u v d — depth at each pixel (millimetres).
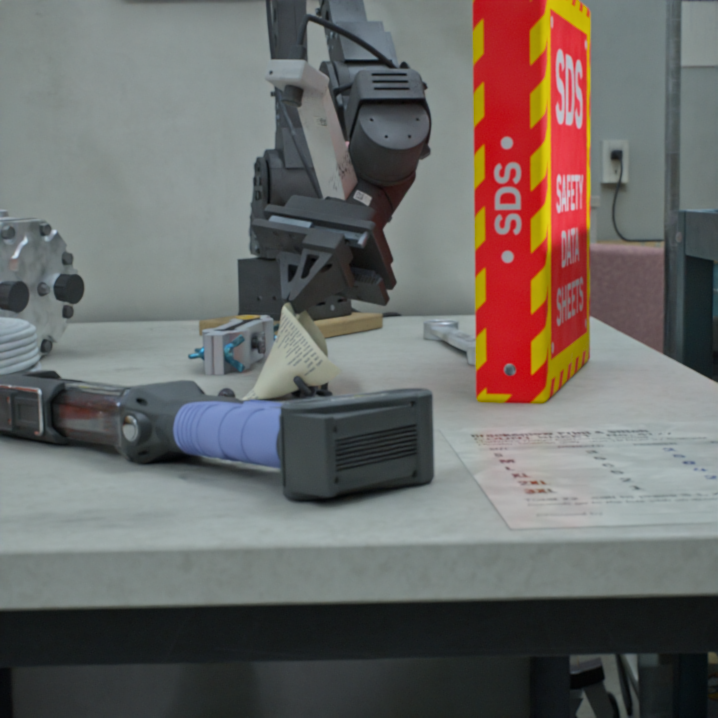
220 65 1739
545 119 1027
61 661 704
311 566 660
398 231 1767
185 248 1767
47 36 1732
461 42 1738
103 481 804
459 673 1840
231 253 1768
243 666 1835
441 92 1745
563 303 1127
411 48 1738
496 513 709
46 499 760
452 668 1839
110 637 702
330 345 1459
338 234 1109
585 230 1247
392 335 1543
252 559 659
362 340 1500
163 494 767
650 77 4029
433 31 1736
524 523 684
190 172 1755
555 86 1069
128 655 704
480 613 703
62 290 1381
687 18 4004
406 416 762
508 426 959
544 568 661
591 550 660
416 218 1765
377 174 1141
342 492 747
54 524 703
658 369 1229
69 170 1753
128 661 704
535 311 1043
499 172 1037
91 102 1743
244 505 737
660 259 2794
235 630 703
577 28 1177
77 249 1765
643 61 4023
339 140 1127
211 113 1746
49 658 703
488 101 1033
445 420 988
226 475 814
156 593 661
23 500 759
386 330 1597
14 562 658
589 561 661
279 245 1153
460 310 1780
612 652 706
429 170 1757
